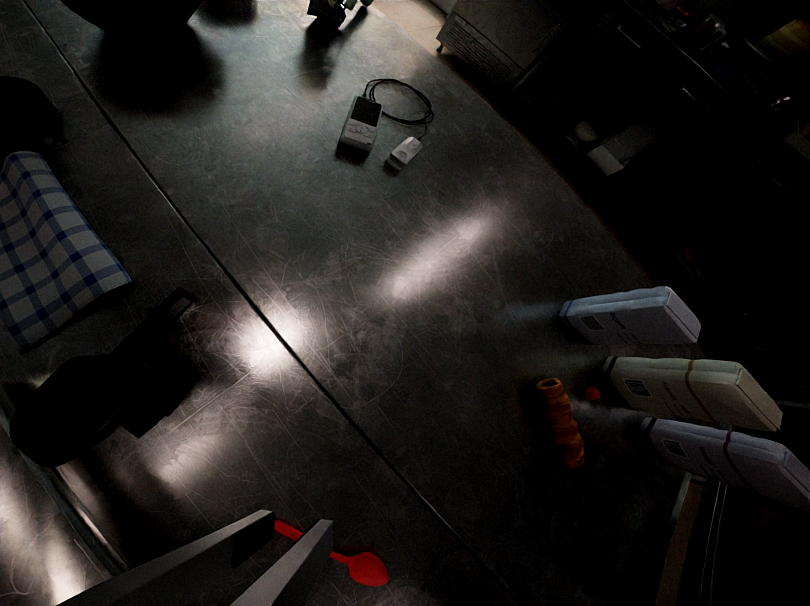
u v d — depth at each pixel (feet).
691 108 3.883
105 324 0.947
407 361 1.152
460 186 1.535
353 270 1.227
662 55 3.779
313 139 1.407
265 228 1.197
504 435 1.143
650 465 1.264
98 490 0.758
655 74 4.072
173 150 1.216
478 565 0.948
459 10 5.580
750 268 5.576
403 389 1.112
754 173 3.738
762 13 3.831
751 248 5.331
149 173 1.169
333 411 1.028
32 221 0.941
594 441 1.232
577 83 5.802
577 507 1.107
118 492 0.798
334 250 1.236
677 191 5.322
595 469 1.186
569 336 1.390
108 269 0.959
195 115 1.299
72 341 0.904
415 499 0.987
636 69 4.122
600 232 1.725
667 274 6.237
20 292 0.889
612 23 3.983
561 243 1.592
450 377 1.172
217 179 1.219
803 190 3.485
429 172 1.514
